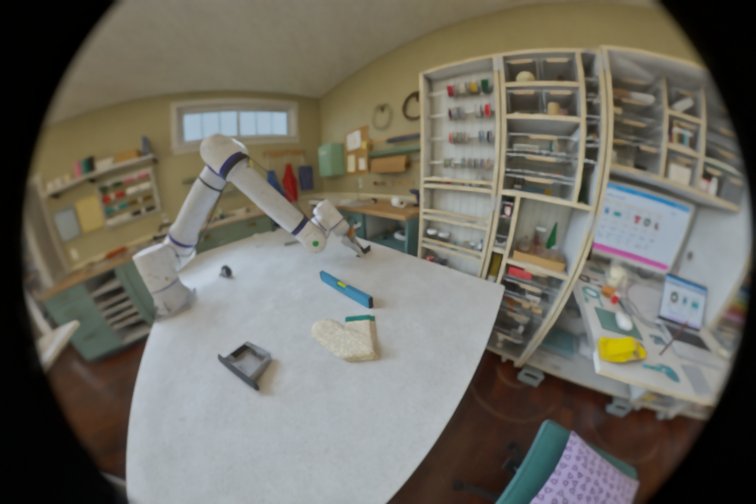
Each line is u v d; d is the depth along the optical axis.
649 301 0.289
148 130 0.684
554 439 0.228
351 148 2.000
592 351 0.268
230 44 0.604
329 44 1.000
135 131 0.563
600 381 0.469
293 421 0.231
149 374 0.176
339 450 0.192
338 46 1.049
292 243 1.157
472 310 0.542
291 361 0.371
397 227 1.834
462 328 0.475
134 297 0.633
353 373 0.357
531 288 0.710
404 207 1.432
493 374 0.863
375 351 0.406
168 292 0.409
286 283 0.714
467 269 1.053
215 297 0.572
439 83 0.755
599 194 0.400
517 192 0.644
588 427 0.325
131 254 0.608
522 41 0.540
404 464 0.171
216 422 0.172
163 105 0.707
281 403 0.262
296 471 0.141
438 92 0.742
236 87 1.232
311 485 0.123
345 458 0.179
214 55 0.626
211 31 0.389
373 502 0.108
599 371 0.207
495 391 0.753
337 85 1.802
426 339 0.450
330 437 0.213
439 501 0.278
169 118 0.827
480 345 0.408
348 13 0.660
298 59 1.125
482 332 0.449
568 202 0.498
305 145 2.289
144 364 0.189
